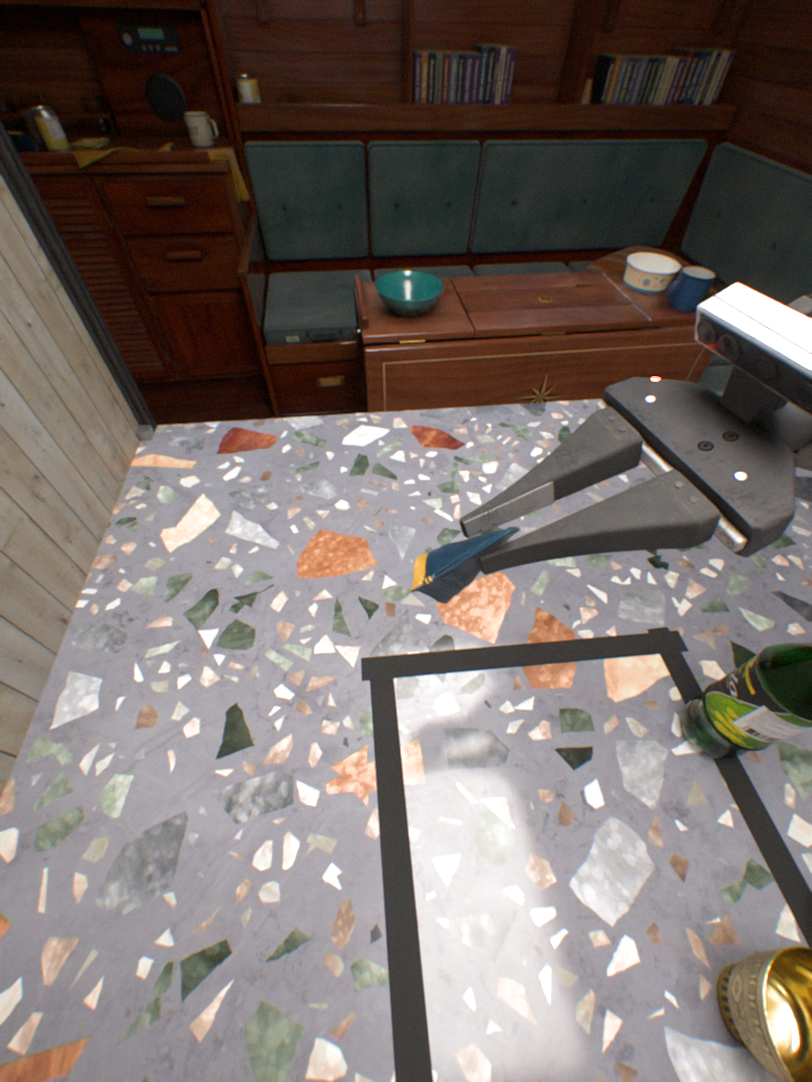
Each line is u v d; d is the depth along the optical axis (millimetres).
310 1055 330
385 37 1711
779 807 438
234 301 1846
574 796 440
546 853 410
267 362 1765
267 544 626
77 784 436
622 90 1820
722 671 524
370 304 1189
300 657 523
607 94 1822
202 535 633
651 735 477
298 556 614
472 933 375
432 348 1108
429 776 448
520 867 403
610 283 1309
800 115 1642
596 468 286
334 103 1678
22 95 1679
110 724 472
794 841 421
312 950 366
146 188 1526
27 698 470
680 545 255
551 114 1798
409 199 1905
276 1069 325
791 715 352
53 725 470
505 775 450
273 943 368
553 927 378
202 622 548
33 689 479
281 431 782
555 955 367
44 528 515
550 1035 339
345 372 1864
